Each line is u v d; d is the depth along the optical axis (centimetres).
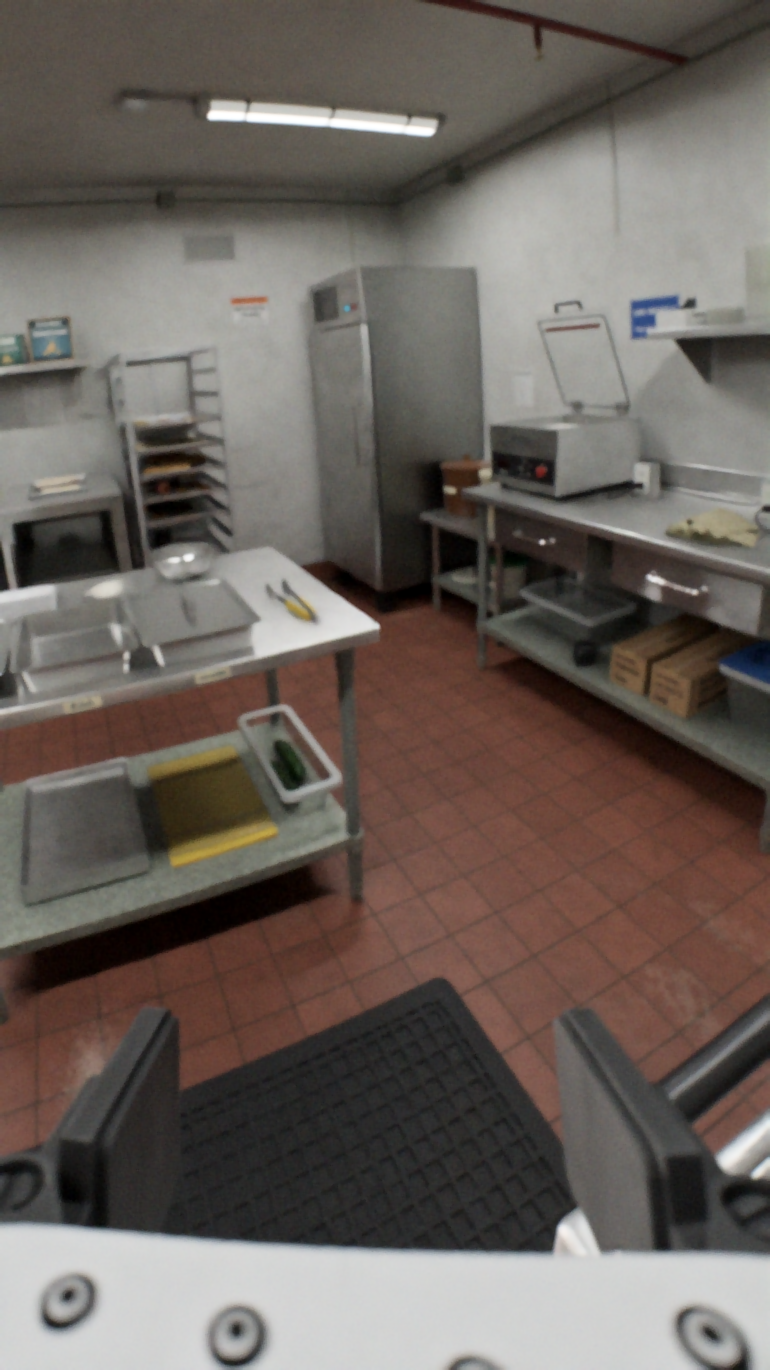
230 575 180.1
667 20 183.9
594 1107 7.7
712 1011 112.1
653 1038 109.1
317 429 406.4
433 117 265.9
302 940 145.3
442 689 264.7
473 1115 100.4
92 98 223.5
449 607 353.7
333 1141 98.6
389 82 231.9
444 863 166.4
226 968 138.6
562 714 233.2
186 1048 118.9
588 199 254.9
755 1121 20.4
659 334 204.5
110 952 144.7
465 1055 111.2
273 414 394.1
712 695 185.0
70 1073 114.0
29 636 140.5
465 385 345.2
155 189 346.6
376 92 241.1
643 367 244.1
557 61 215.5
